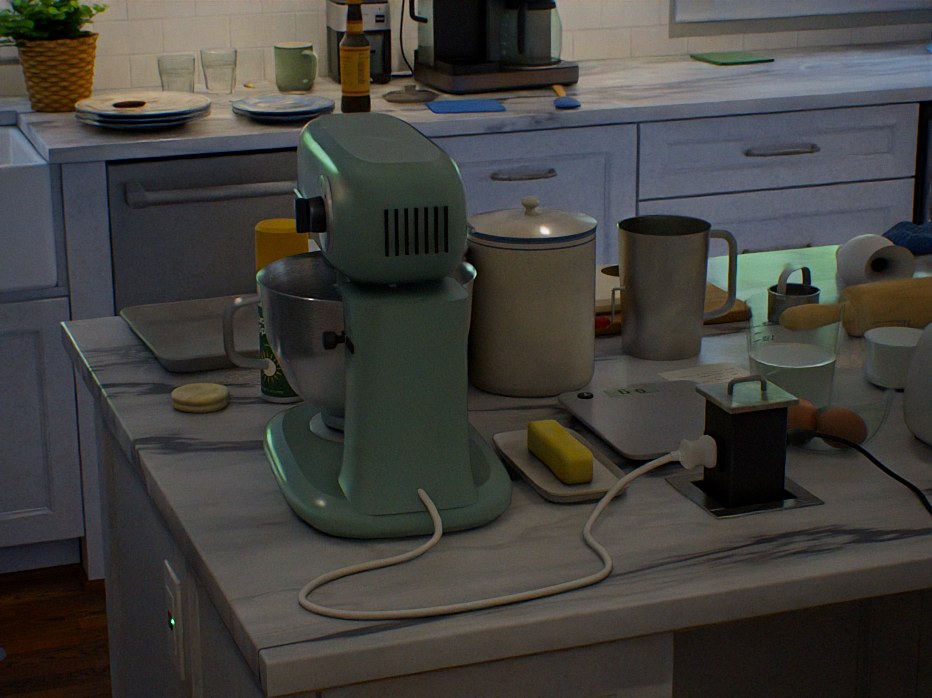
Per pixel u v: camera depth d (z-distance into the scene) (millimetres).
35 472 3875
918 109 4338
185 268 3855
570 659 1695
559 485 1922
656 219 2400
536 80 4280
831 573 1733
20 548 4002
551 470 1957
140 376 2300
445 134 3939
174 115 3835
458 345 1777
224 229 3861
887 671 2296
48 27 4012
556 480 1935
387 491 1792
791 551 1778
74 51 4007
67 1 4044
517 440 2050
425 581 1719
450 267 1771
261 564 1758
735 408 1850
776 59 4695
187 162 3799
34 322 3786
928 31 5002
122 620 2546
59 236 3778
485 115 3980
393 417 1777
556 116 4012
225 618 1704
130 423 2137
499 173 4044
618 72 4516
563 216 2216
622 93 4231
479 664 1645
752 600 1711
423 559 1766
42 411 3844
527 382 2201
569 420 2136
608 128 4092
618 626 1670
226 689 1931
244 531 1834
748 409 1855
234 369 2324
